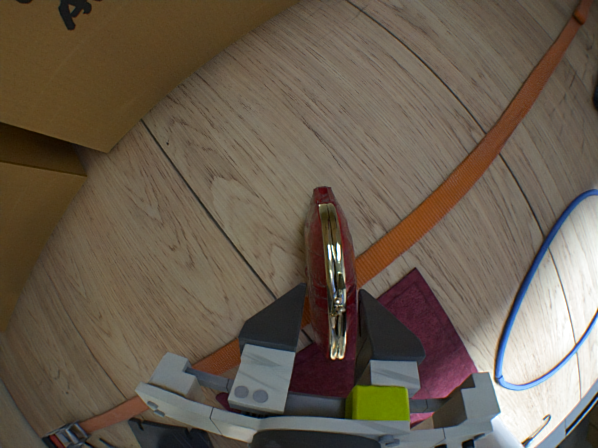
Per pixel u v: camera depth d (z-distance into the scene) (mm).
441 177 203
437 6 197
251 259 237
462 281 196
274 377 94
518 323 177
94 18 127
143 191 262
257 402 84
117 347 270
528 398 160
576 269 155
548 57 157
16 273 280
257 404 83
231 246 241
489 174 191
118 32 152
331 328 131
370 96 217
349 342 148
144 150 263
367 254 214
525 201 180
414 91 207
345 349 135
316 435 64
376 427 63
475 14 185
